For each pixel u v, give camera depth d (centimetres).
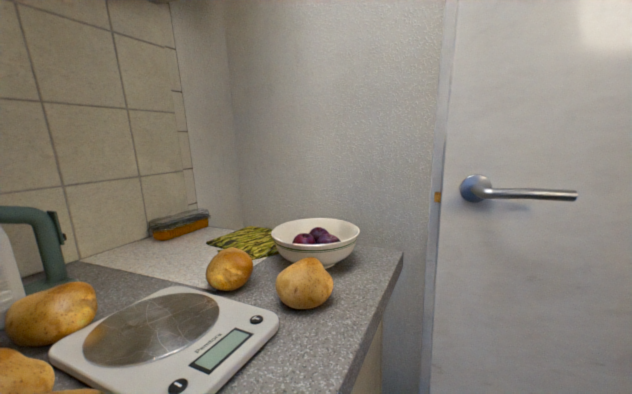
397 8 76.5
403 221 87.5
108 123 67.5
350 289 49.0
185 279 53.9
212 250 67.2
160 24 77.1
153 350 33.5
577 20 47.8
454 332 63.5
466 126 54.0
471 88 52.6
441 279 61.4
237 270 47.5
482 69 51.6
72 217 62.7
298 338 37.6
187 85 86.1
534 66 50.1
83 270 59.4
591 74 48.9
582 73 49.1
